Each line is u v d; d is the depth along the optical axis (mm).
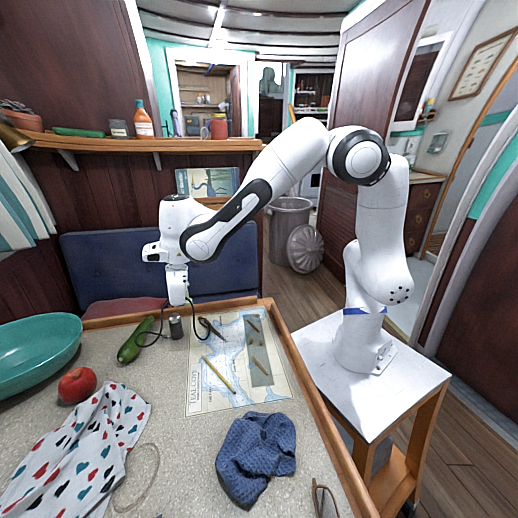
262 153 623
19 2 1119
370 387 821
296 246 2528
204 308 1019
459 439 1418
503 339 1457
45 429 680
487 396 1588
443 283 1587
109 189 1309
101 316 1222
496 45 2395
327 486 566
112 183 1301
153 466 594
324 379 842
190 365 807
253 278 1574
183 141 1189
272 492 555
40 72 1172
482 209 1369
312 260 2638
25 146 1040
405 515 1161
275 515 534
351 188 2269
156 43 3009
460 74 2551
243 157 1385
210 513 537
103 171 1271
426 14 1728
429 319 1709
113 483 568
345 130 588
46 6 1124
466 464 1348
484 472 1342
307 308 2234
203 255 627
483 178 1348
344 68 2255
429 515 1202
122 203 1349
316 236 2656
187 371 788
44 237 969
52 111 1215
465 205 1402
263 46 2964
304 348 950
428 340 1735
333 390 810
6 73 1167
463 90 2525
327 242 2785
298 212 2541
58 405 720
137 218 1397
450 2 2456
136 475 586
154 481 575
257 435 592
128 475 587
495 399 1561
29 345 861
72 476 593
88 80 1194
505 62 2339
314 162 611
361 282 736
